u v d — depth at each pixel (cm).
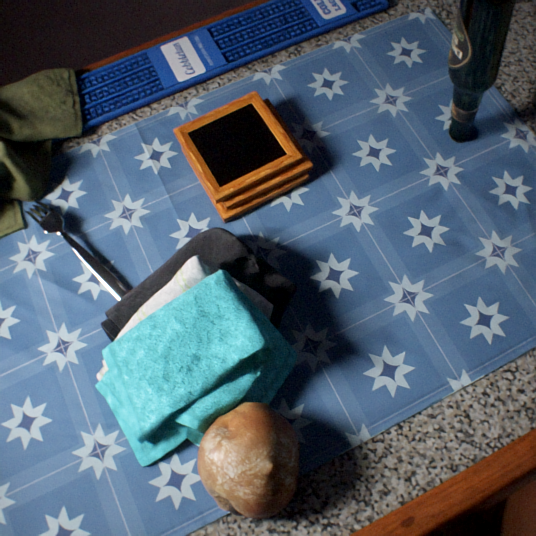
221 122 96.4
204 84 103.9
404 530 73.8
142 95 101.9
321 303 86.7
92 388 82.2
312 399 81.1
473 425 79.3
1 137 94.3
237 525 74.8
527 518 99.4
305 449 78.4
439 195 93.7
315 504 75.7
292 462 73.5
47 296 88.0
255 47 106.5
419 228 91.3
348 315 85.9
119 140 99.2
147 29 223.9
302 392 81.5
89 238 91.8
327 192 94.2
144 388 77.3
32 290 88.4
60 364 83.7
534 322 84.8
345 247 90.3
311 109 101.0
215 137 95.2
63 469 77.8
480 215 92.1
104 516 75.3
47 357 84.1
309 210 93.0
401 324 85.1
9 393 82.0
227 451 72.1
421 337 84.3
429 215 92.2
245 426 73.5
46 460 78.3
